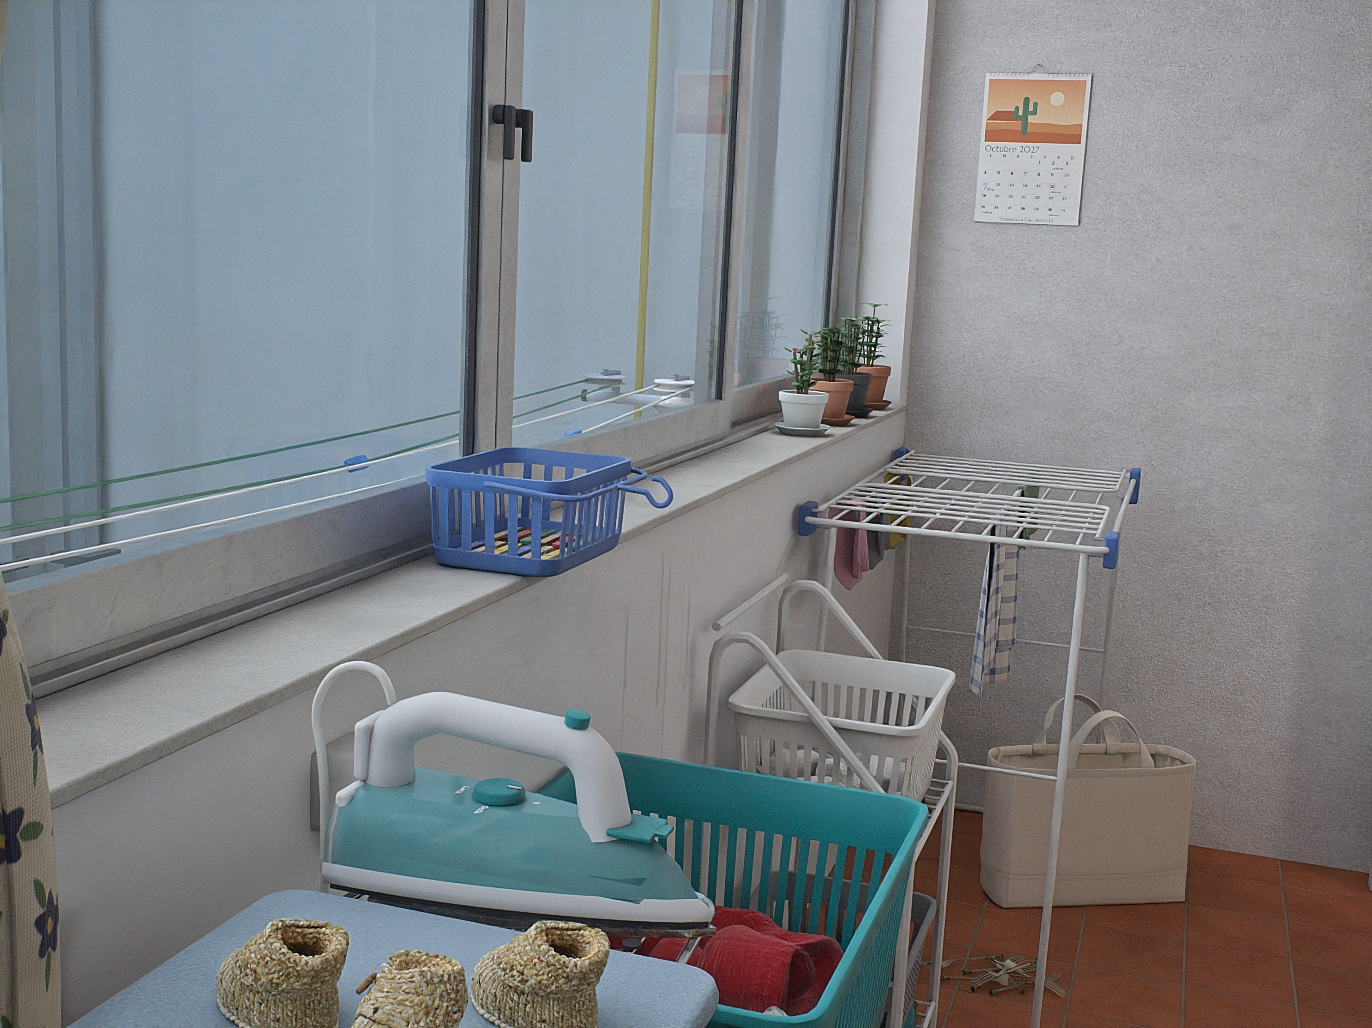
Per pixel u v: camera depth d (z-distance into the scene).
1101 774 3.294
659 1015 0.950
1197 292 3.544
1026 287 3.662
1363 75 3.372
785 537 2.764
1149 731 3.725
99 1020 0.911
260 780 1.219
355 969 0.990
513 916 1.088
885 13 3.573
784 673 2.263
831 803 1.802
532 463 1.828
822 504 2.924
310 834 1.300
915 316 3.754
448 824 1.098
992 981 2.979
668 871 1.088
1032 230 3.638
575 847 1.087
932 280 3.728
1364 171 3.399
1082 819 3.302
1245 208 3.486
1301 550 3.556
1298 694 3.605
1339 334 3.463
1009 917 3.272
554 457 1.818
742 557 2.504
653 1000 0.969
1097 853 3.320
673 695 2.226
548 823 1.095
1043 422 3.696
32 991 0.232
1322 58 3.392
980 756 3.865
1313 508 3.535
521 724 1.099
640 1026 0.936
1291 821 3.652
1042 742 3.437
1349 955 3.171
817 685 2.647
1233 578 3.612
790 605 2.853
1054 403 3.681
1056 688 3.780
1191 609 3.652
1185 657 3.673
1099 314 3.619
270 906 1.075
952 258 3.706
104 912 1.051
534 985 0.898
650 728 2.140
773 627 2.747
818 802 1.806
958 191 3.678
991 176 3.643
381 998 0.848
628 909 1.081
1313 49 3.395
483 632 1.587
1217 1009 2.911
